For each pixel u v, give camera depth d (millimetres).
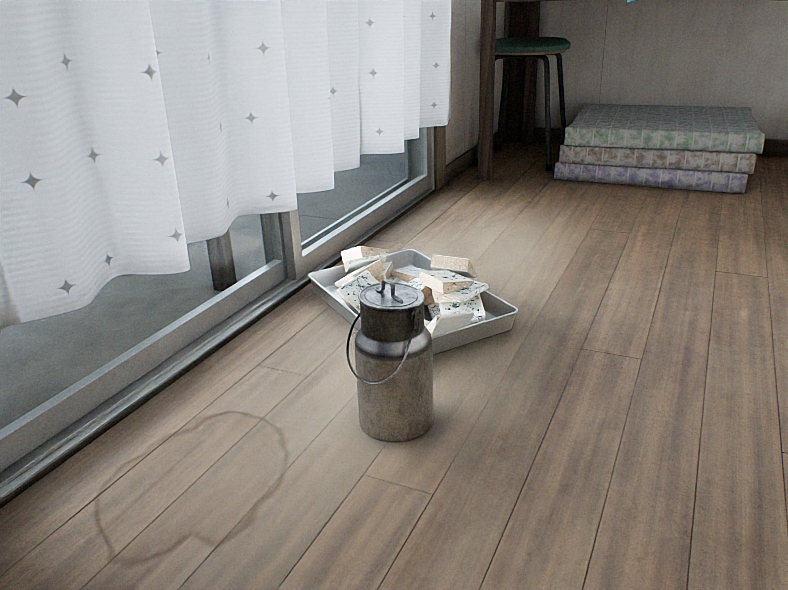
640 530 896
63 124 961
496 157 2782
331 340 1404
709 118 2402
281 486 1000
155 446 1098
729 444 1051
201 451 1082
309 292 1627
